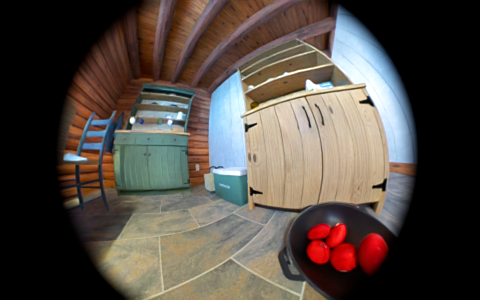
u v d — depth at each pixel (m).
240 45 0.539
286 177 0.427
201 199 0.825
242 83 0.761
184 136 1.030
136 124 0.569
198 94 1.680
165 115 0.972
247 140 0.640
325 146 0.249
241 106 1.154
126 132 0.294
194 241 0.211
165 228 0.216
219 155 1.526
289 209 0.429
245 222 0.430
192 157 1.546
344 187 0.123
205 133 1.811
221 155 1.482
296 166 0.386
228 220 0.464
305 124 0.334
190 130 1.540
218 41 0.402
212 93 1.938
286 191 0.417
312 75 0.240
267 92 0.684
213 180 1.065
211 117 1.813
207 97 1.879
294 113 0.377
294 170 0.394
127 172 0.304
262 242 0.222
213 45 0.479
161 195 0.678
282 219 0.371
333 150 0.208
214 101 1.783
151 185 0.575
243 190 0.701
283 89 0.582
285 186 0.426
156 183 0.642
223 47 0.512
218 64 1.046
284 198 0.419
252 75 0.658
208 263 0.095
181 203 0.638
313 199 0.274
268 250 0.159
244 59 0.860
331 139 0.215
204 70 1.033
